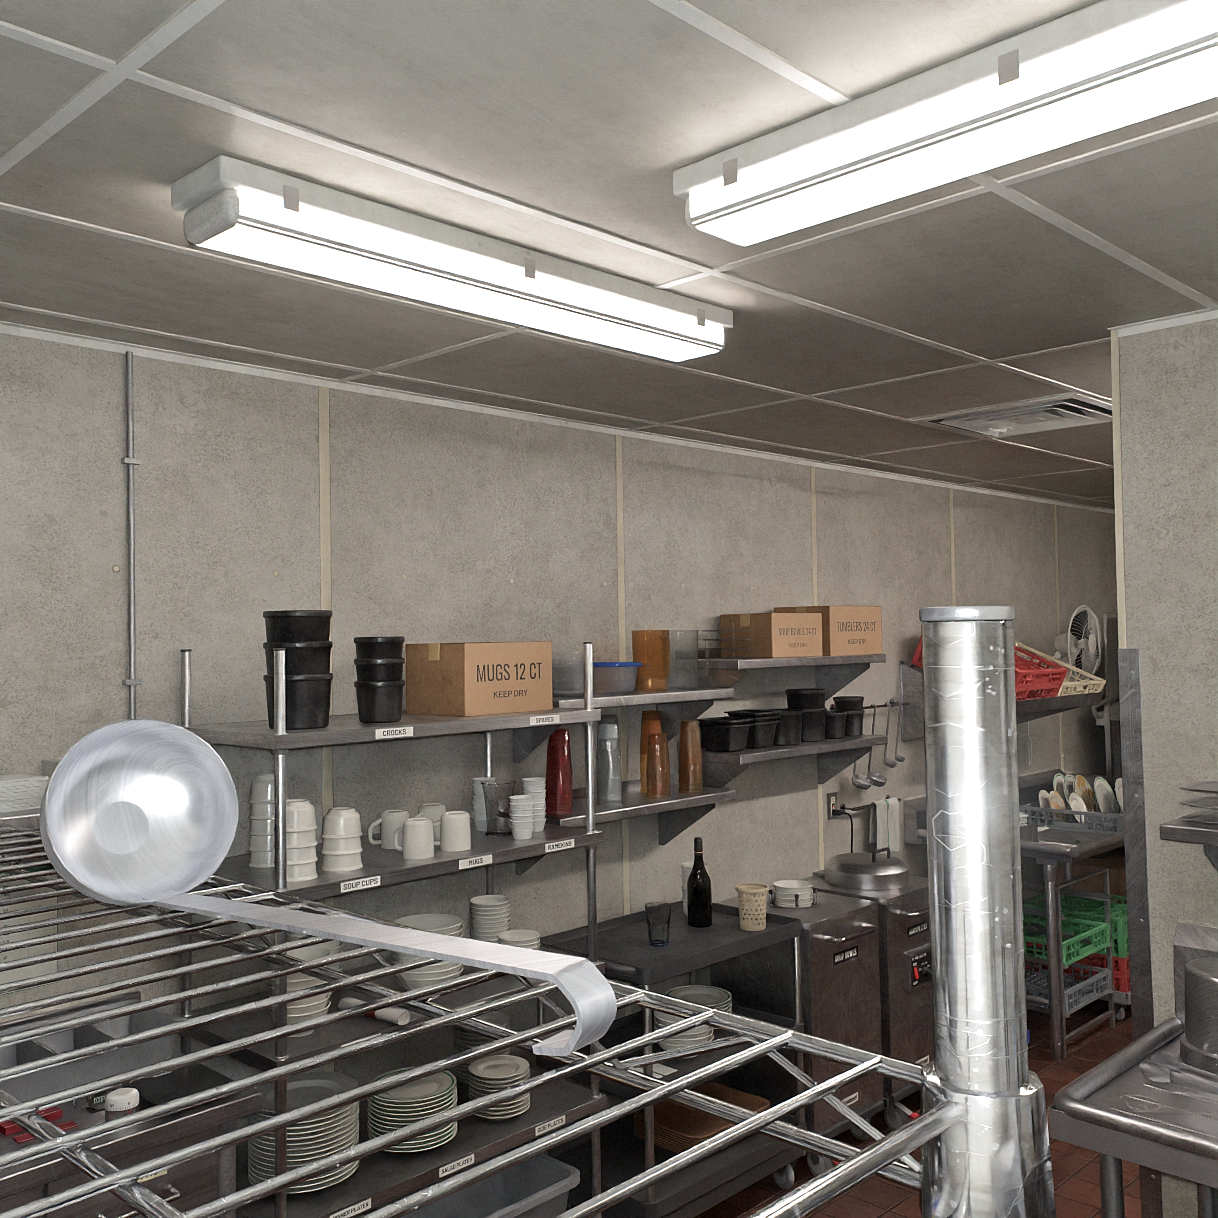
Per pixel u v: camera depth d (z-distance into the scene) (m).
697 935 3.886
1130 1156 2.241
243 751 3.151
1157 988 2.891
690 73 1.585
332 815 2.886
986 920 0.323
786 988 4.086
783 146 1.750
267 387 3.236
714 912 4.203
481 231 2.174
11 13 1.427
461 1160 2.978
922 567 5.751
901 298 2.657
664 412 3.941
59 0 1.398
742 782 4.685
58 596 2.825
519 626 3.865
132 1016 2.827
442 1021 0.397
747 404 3.831
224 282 2.462
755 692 4.765
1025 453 5.012
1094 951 5.400
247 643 3.168
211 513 3.107
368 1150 0.300
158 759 0.621
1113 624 6.762
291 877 2.757
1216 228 2.252
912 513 5.699
